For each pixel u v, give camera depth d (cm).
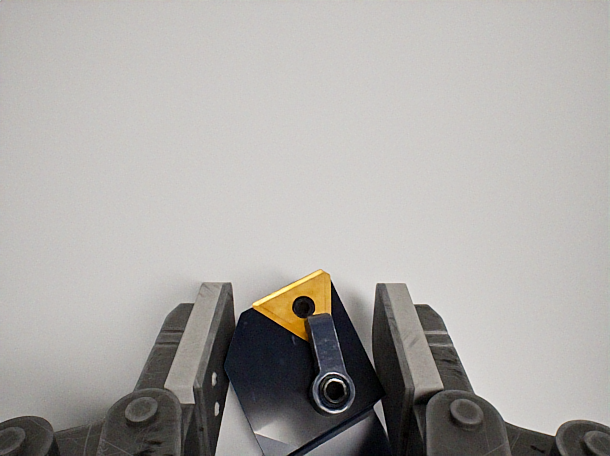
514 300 13.8
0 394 12.6
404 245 14.2
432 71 16.2
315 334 9.9
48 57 15.9
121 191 14.5
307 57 16.2
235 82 15.8
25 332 13.1
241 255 14.0
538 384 13.1
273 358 10.3
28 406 12.5
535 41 16.8
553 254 14.3
